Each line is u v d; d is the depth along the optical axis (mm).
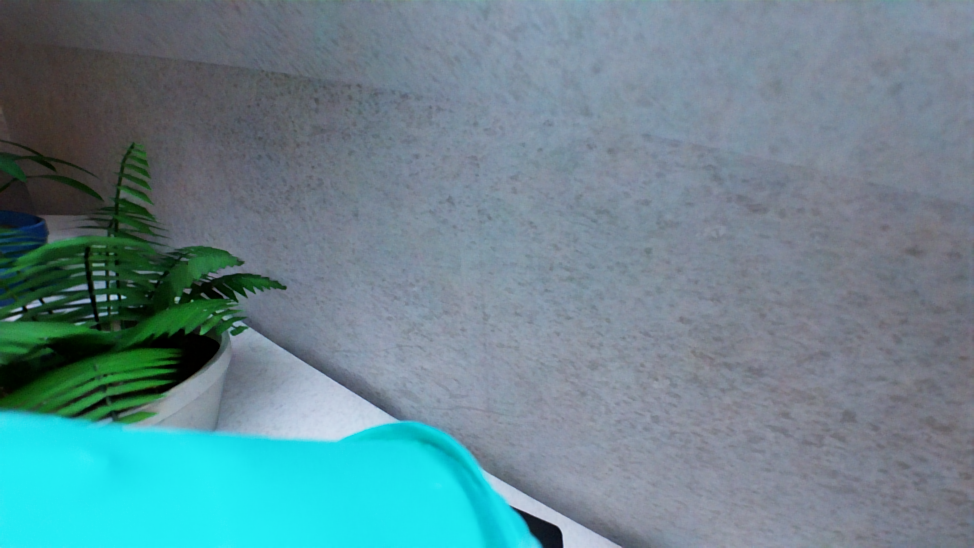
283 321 410
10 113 740
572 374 246
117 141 470
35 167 763
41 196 822
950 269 136
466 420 317
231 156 346
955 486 159
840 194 147
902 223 140
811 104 128
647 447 238
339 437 291
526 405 276
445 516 50
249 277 251
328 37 217
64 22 388
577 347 236
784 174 154
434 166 239
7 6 434
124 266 150
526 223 222
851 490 184
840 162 140
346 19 198
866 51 107
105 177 540
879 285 150
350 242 305
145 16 293
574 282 221
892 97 113
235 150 339
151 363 141
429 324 295
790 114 135
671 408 220
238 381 319
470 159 225
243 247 395
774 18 112
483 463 328
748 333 184
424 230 262
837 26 105
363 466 53
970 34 90
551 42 157
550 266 225
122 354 140
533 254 228
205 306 176
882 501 178
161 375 201
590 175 195
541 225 218
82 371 121
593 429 254
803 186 152
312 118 276
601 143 186
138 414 124
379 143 254
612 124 179
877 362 160
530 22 153
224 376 239
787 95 130
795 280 166
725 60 130
